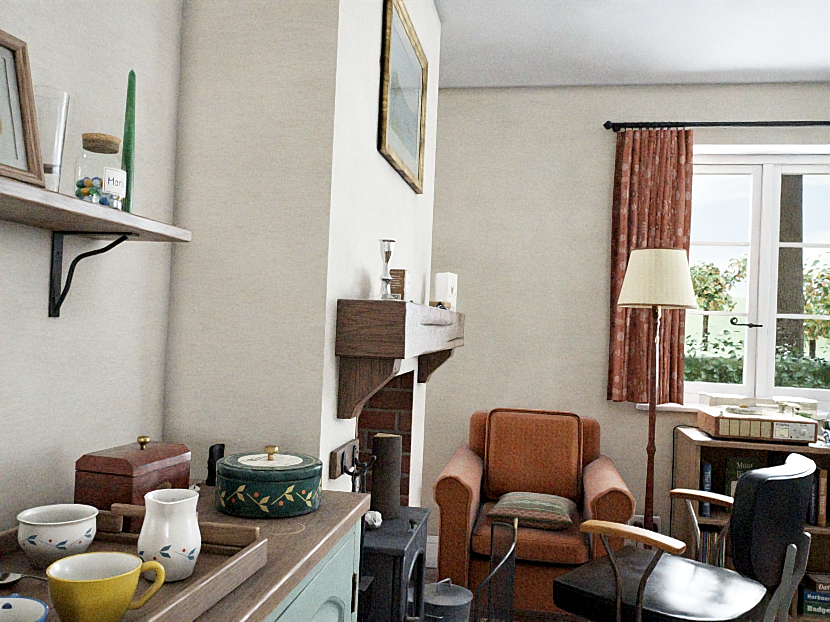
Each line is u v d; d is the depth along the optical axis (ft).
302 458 4.260
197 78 5.036
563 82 11.467
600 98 11.542
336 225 5.001
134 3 4.479
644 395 11.075
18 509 3.637
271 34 4.947
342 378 5.208
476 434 11.099
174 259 5.034
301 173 4.886
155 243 4.831
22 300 3.608
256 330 4.916
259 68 4.957
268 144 4.932
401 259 7.385
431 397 11.904
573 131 11.604
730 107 11.195
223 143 4.990
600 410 11.429
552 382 11.569
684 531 10.360
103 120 4.211
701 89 11.276
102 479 3.514
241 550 2.978
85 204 3.156
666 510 11.220
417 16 7.750
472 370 11.797
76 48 3.945
